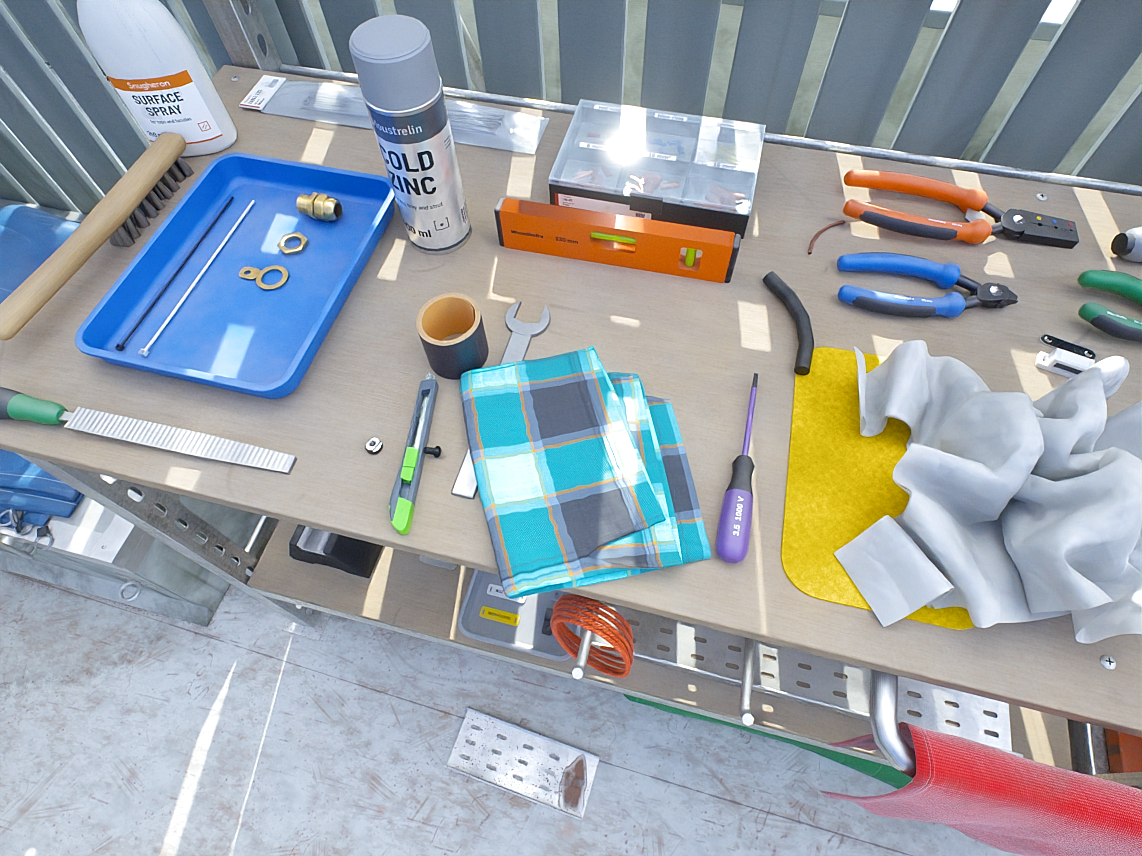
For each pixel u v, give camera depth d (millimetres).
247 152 739
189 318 615
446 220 620
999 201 674
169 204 698
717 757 1150
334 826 1110
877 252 617
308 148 740
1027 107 826
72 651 1265
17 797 1141
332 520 512
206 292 631
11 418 554
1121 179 872
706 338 594
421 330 542
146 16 616
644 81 925
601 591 480
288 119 767
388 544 510
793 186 692
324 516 514
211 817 1120
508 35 918
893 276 626
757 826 1097
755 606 472
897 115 1690
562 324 605
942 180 692
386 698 1210
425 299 624
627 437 534
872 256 613
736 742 1161
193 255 656
